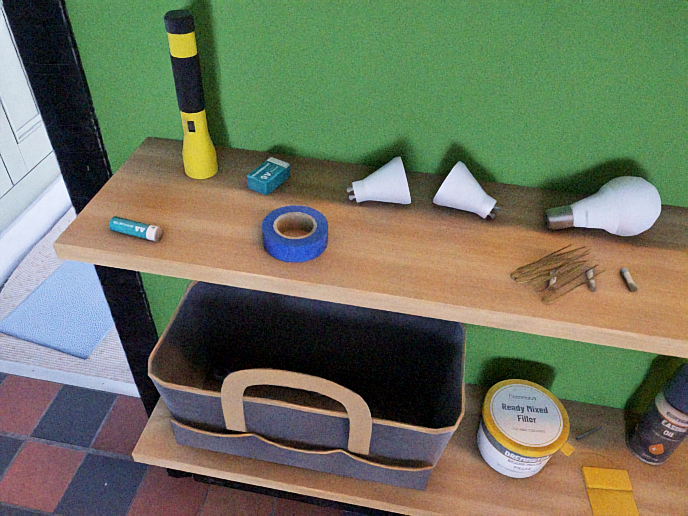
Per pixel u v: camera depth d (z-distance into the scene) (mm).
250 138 641
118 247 512
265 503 1206
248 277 495
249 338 846
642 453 768
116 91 631
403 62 551
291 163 631
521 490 737
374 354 817
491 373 840
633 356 763
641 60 510
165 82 612
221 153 641
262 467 746
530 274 499
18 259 1712
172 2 552
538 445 693
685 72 511
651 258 532
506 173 612
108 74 618
